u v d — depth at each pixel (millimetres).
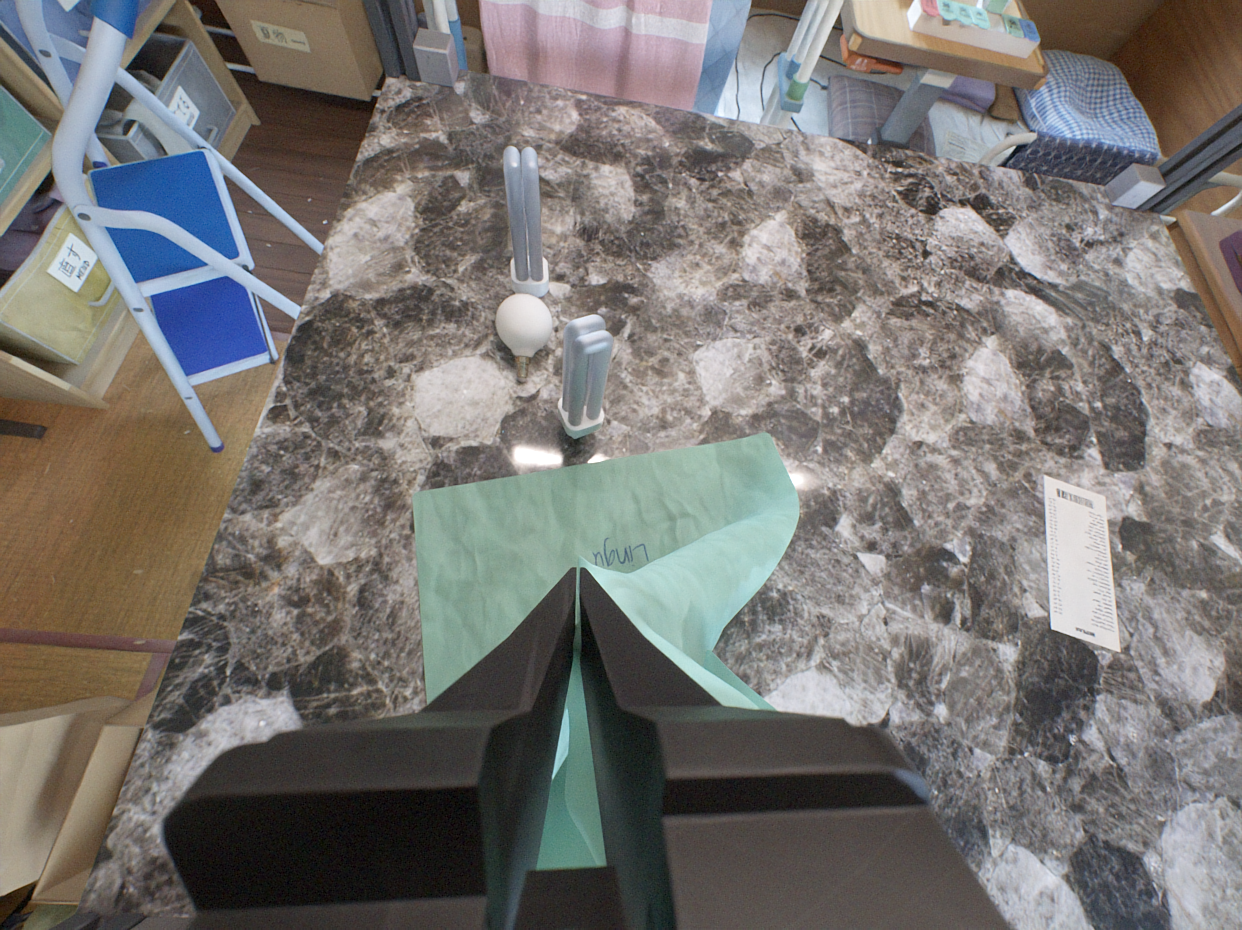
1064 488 454
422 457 381
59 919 770
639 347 447
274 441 369
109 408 1151
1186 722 388
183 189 838
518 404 409
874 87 1240
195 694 305
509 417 403
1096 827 350
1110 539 442
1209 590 436
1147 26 1442
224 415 1184
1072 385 504
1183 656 409
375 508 362
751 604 374
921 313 512
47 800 751
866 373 473
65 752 775
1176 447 493
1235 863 354
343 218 454
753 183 550
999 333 517
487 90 545
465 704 66
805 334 480
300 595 333
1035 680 383
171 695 303
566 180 511
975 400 479
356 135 1572
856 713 356
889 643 378
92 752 740
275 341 1272
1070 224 603
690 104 680
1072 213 612
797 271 510
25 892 836
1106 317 550
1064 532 437
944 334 506
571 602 100
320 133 1554
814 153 585
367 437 380
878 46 800
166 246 793
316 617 330
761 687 353
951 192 594
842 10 844
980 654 385
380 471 372
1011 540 427
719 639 361
